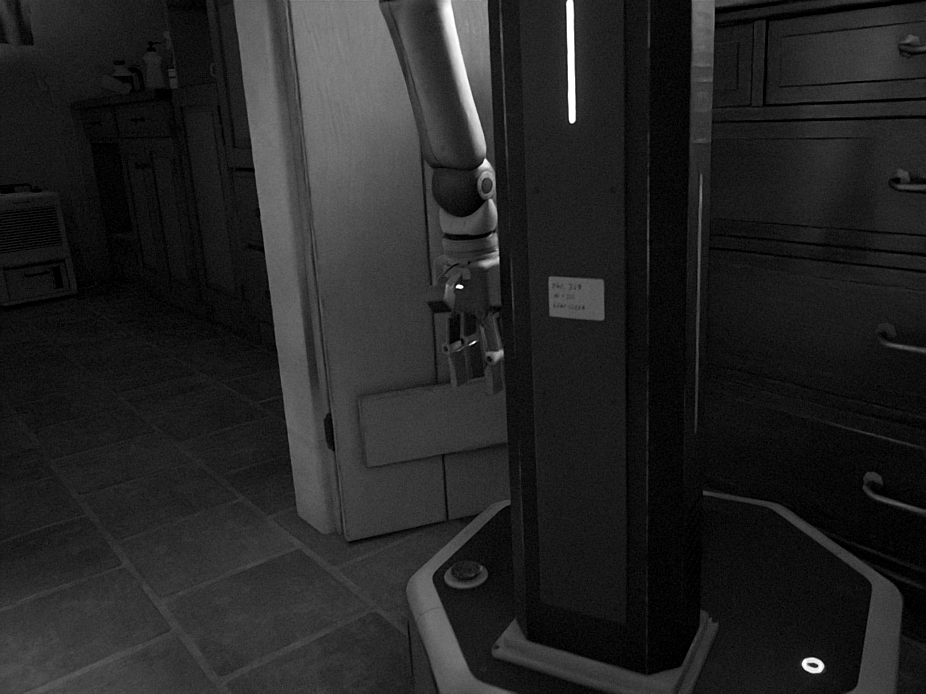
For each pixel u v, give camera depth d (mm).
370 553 1444
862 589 827
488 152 1371
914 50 910
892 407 1060
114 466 1869
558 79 588
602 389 637
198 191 2953
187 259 3129
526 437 685
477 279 917
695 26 567
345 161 1296
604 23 562
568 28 574
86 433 2081
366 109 1287
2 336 3126
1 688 1139
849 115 1019
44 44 3785
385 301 1373
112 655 1200
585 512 674
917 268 993
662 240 593
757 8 1071
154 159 3198
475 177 887
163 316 3322
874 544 1117
